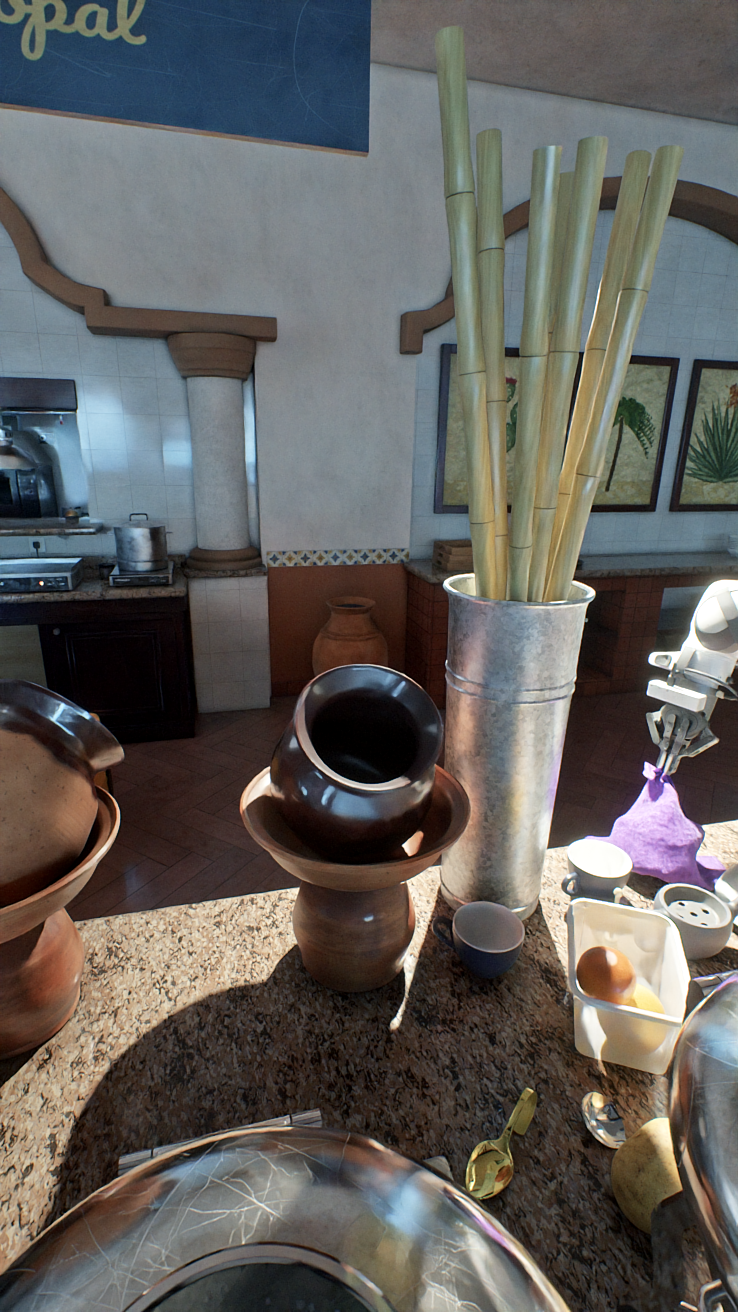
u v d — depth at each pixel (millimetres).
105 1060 749
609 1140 670
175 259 3374
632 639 4346
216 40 560
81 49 540
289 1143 438
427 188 3569
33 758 688
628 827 1102
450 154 666
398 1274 352
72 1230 389
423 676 4110
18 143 3064
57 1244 381
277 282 3528
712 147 3891
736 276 4295
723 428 4612
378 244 3596
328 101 595
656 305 4219
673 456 4606
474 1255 374
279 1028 795
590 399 849
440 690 4090
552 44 3144
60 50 537
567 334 704
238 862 2572
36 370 3458
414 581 4164
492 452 827
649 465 4556
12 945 727
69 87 546
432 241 3661
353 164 3442
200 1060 751
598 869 1074
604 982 726
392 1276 351
